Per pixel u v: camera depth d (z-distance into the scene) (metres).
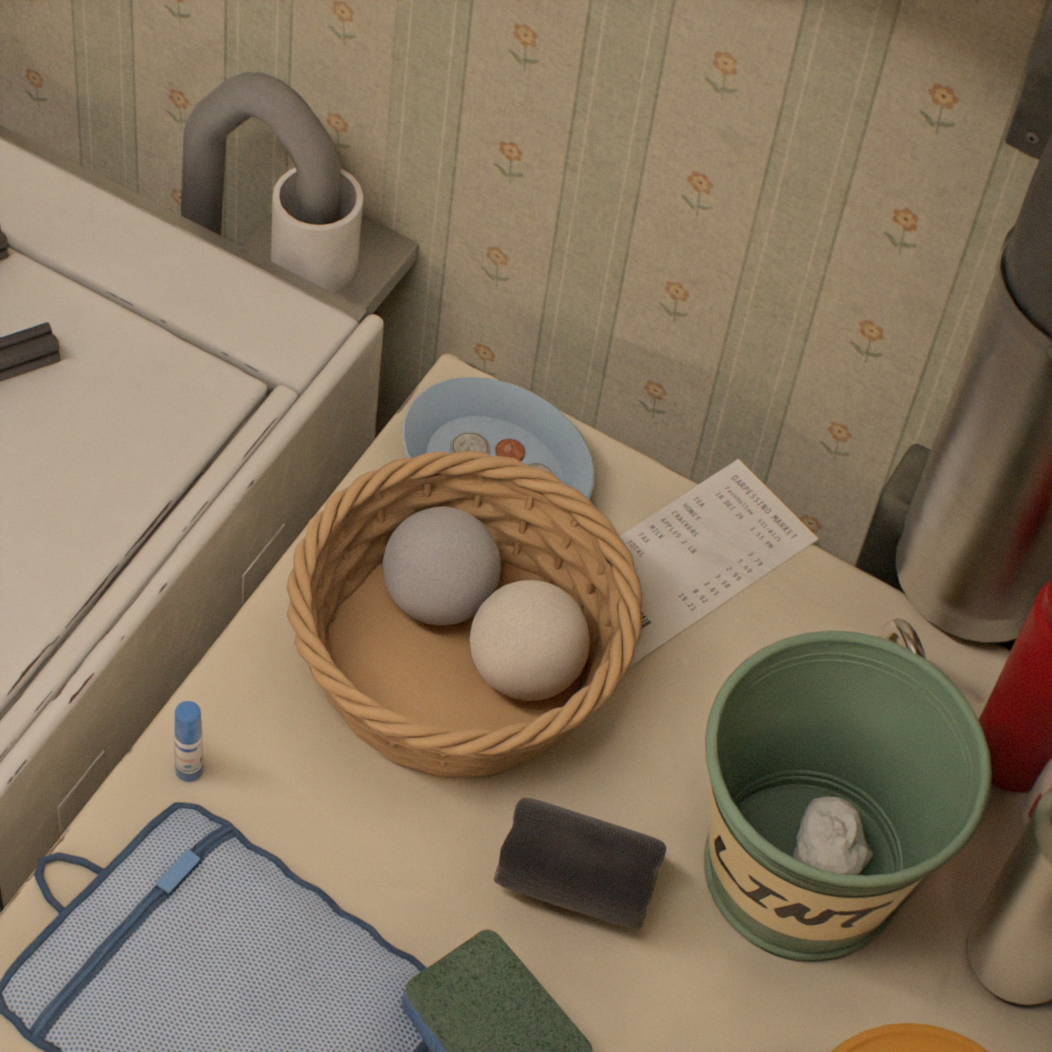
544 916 1.463
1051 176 1.274
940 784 1.416
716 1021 1.430
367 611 1.562
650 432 1.789
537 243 1.709
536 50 1.572
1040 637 1.391
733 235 1.593
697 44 1.489
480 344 1.827
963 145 1.425
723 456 1.761
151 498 1.609
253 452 1.636
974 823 1.343
